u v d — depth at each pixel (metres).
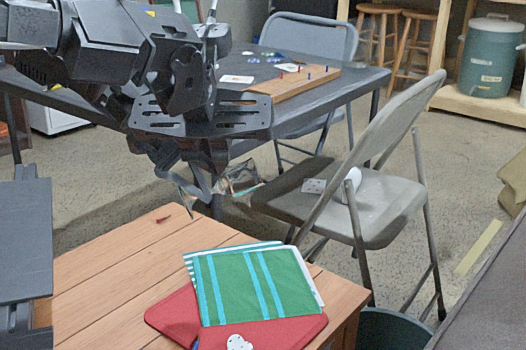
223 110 0.552
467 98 3.427
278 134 1.200
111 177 2.502
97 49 0.384
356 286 0.826
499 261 0.619
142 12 0.438
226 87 1.421
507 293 0.547
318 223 1.291
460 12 3.825
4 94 1.505
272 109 0.553
